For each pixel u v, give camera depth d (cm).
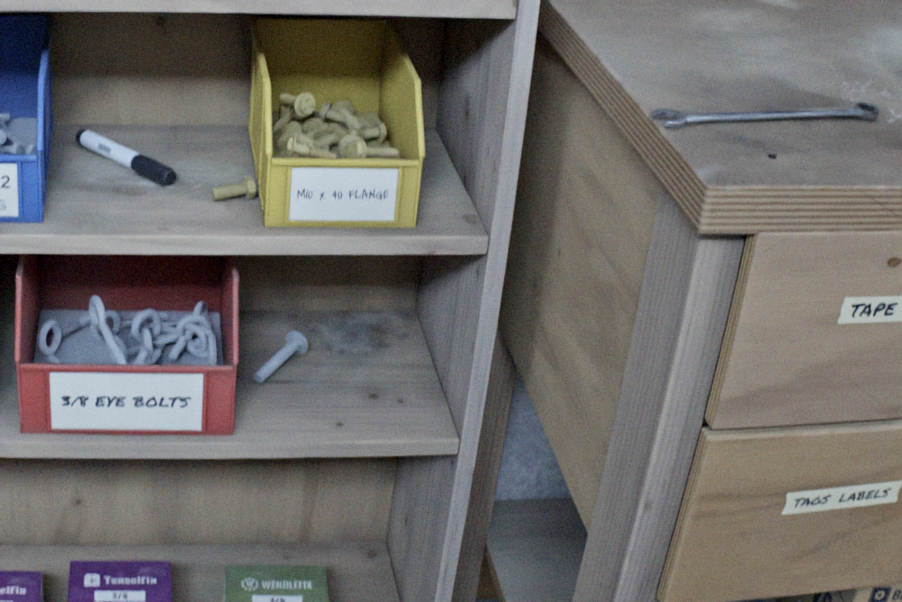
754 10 126.2
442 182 135.9
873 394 97.2
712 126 98.7
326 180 124.3
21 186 123.8
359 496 169.9
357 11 115.8
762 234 90.7
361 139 126.7
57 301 154.9
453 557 141.3
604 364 114.1
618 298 111.1
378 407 140.1
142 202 130.2
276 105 145.5
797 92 106.0
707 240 93.0
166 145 142.5
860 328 94.5
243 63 145.1
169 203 130.2
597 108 117.0
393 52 137.3
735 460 99.0
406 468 161.9
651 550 105.0
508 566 159.7
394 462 167.8
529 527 166.5
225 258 147.1
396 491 167.7
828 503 101.5
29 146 136.1
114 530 170.7
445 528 140.3
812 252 91.5
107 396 132.7
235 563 168.7
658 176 98.1
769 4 128.3
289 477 168.1
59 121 147.1
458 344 137.1
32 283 145.6
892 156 94.6
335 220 126.1
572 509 169.7
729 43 116.6
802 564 104.2
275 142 138.1
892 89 107.8
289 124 136.5
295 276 156.1
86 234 124.0
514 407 166.1
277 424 137.1
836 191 89.6
